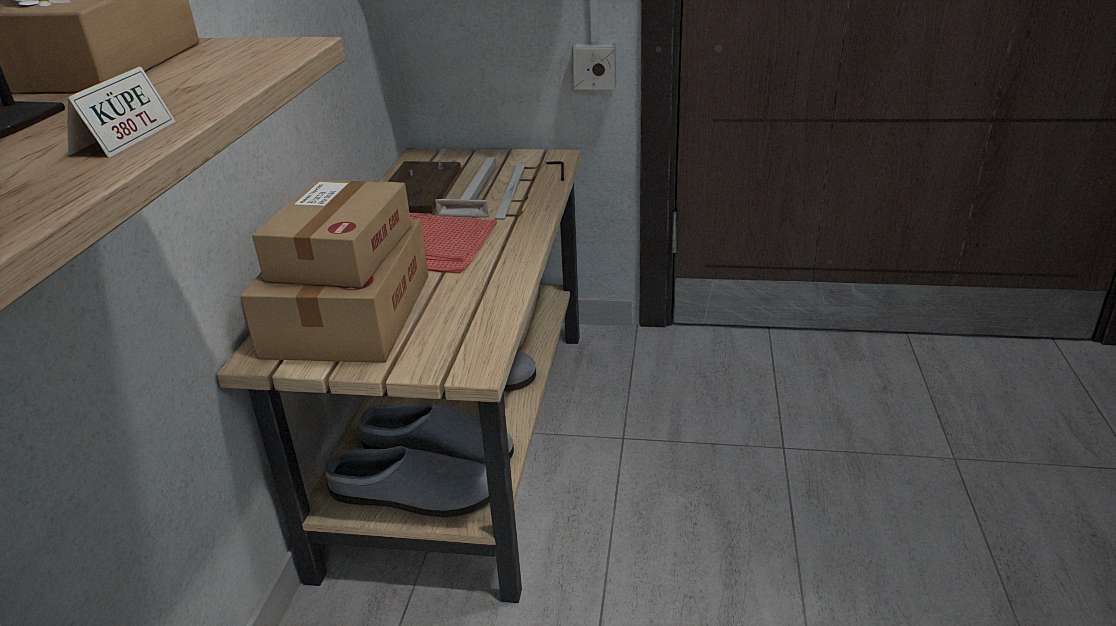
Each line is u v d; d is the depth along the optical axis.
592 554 1.419
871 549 1.403
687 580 1.364
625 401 1.776
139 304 0.974
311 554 1.349
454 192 1.623
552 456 1.636
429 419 1.403
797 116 1.725
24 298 0.806
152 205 0.991
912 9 1.592
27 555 0.823
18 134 0.578
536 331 1.761
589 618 1.309
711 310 1.986
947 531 1.430
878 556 1.390
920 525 1.444
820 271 1.895
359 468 1.390
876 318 1.935
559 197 1.580
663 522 1.474
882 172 1.759
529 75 1.760
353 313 1.094
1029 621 1.272
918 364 1.844
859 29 1.623
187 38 0.769
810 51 1.656
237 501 1.206
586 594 1.348
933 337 1.931
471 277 1.326
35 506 0.831
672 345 1.950
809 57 1.662
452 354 1.143
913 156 1.733
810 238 1.858
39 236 0.434
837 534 1.434
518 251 1.396
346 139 1.537
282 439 1.233
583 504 1.521
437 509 1.304
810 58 1.663
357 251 1.081
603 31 1.692
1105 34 1.569
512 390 1.586
